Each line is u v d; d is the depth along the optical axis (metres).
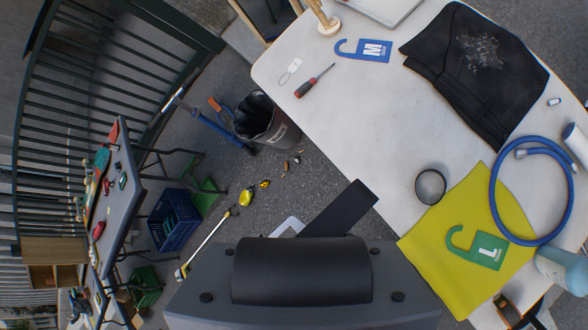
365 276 0.091
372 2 0.511
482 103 0.362
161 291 1.843
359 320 0.079
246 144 1.435
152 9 1.171
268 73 0.624
